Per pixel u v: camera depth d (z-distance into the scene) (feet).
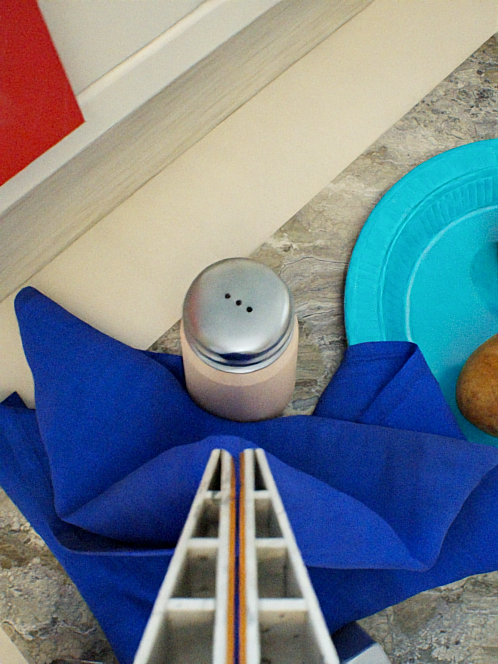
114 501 0.618
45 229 0.930
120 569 0.737
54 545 0.766
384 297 0.917
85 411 0.808
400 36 1.186
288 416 0.819
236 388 0.646
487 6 1.218
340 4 1.130
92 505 0.671
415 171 0.984
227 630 0.259
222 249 1.011
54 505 0.783
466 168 0.995
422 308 0.956
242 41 0.969
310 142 1.091
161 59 0.559
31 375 0.932
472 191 1.005
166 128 0.986
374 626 0.793
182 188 1.055
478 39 1.184
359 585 0.756
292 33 1.073
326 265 0.987
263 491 0.350
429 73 1.151
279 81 1.143
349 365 0.862
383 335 0.888
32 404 0.916
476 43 1.180
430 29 1.193
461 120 1.095
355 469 0.764
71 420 0.805
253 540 0.310
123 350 0.852
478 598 0.805
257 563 0.313
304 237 1.006
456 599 0.804
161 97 0.913
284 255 0.994
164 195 1.050
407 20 1.202
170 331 0.946
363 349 0.864
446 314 0.951
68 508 0.745
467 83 1.127
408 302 0.960
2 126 0.433
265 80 1.124
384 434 0.774
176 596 0.290
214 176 1.064
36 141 0.472
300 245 1.001
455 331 0.940
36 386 0.842
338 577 0.762
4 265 0.915
